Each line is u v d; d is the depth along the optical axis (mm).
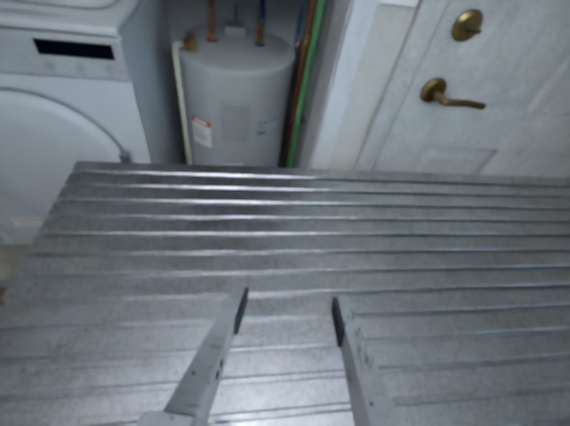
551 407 424
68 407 358
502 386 434
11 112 870
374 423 97
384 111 798
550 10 667
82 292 450
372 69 726
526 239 641
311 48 919
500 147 955
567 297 553
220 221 572
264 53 1233
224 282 489
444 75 756
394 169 986
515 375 447
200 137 1353
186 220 564
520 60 747
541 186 788
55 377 376
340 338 150
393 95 766
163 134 1288
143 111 1001
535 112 867
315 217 610
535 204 725
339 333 151
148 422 87
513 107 859
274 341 437
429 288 533
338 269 534
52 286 451
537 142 954
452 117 854
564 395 437
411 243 594
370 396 108
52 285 452
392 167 979
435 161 979
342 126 841
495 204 706
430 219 649
